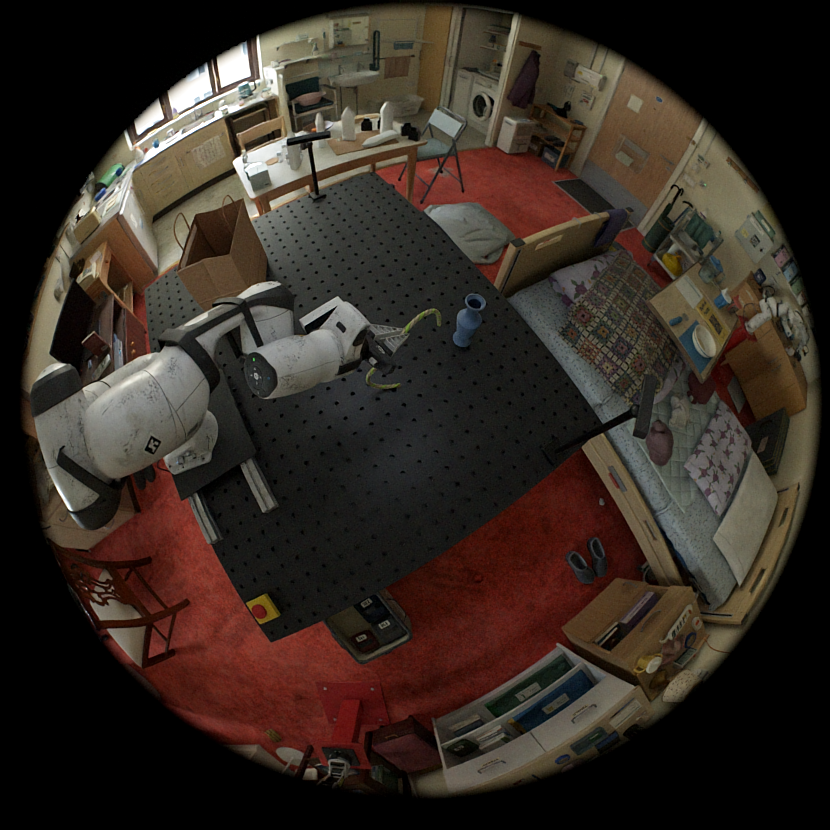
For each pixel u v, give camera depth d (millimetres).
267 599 675
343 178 2586
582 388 1383
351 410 914
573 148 2727
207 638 1297
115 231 1435
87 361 1257
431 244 1142
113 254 1532
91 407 218
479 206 2458
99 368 1230
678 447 1260
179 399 313
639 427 496
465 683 1356
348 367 539
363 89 2801
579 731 619
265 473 837
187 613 1335
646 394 518
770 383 1636
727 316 1176
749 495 996
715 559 966
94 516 224
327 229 1145
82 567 1218
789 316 1123
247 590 719
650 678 765
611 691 759
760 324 1426
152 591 1188
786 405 1479
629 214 1433
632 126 1863
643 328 1300
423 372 977
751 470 1071
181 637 1255
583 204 2739
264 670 1280
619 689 738
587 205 2744
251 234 902
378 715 1230
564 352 1389
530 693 1239
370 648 1226
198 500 752
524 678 1308
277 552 768
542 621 1507
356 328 510
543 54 1705
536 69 1820
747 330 1570
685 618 839
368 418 910
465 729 1105
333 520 812
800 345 1192
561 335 1397
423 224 1179
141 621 867
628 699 642
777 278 1354
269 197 1568
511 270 1339
